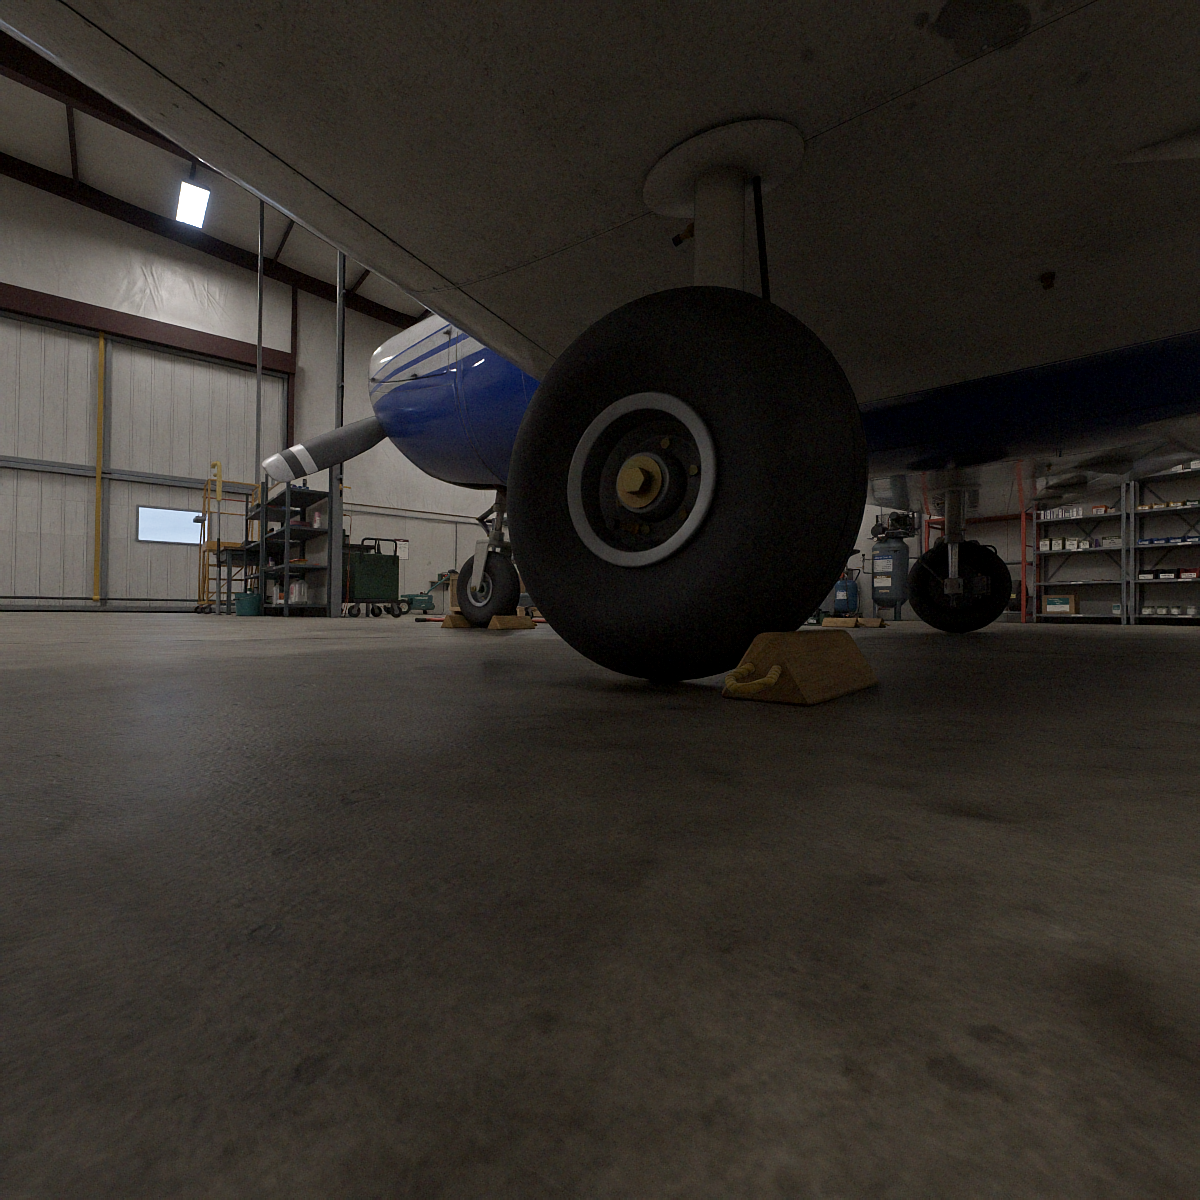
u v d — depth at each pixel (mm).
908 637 2233
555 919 156
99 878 177
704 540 619
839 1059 108
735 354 589
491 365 2122
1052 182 832
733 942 146
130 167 10352
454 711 478
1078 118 739
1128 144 772
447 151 831
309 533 6906
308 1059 107
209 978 130
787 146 775
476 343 2173
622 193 882
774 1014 120
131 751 334
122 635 1758
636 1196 82
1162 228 909
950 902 167
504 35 672
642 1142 91
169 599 11605
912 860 196
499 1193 82
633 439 721
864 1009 122
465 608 2874
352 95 758
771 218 913
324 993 125
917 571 3024
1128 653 1361
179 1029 114
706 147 778
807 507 558
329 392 13570
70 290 10920
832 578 600
